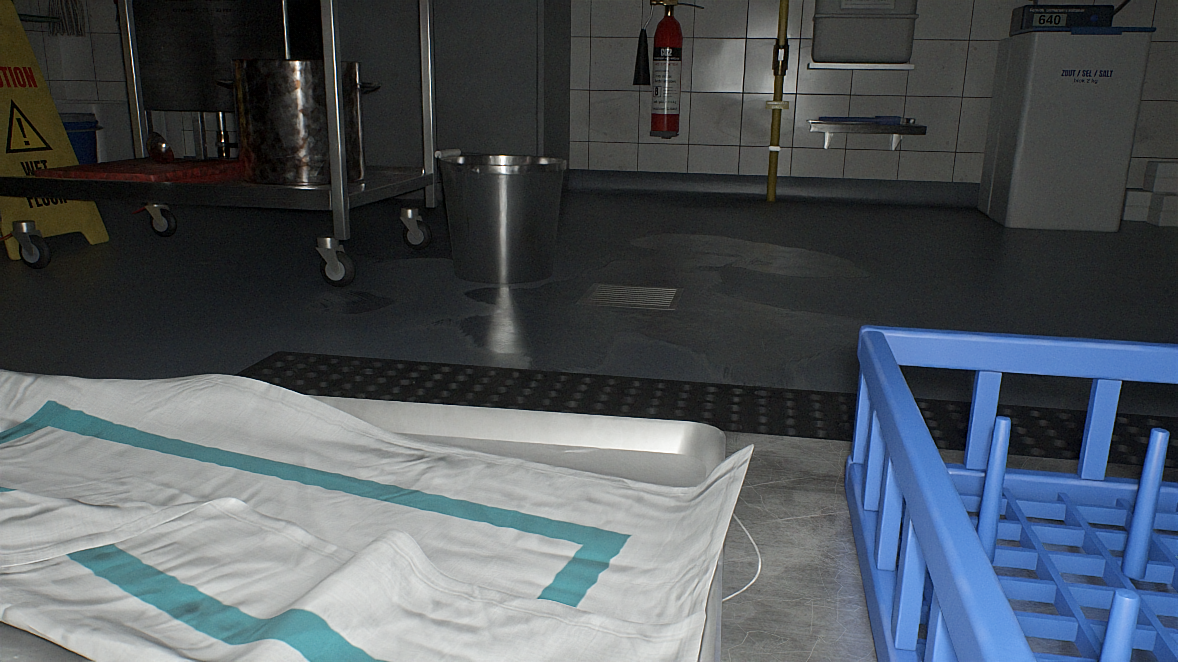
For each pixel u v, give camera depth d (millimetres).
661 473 530
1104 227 2875
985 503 421
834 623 402
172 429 575
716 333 1630
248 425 577
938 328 1690
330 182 2035
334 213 1848
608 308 1797
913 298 1928
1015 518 478
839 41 3210
